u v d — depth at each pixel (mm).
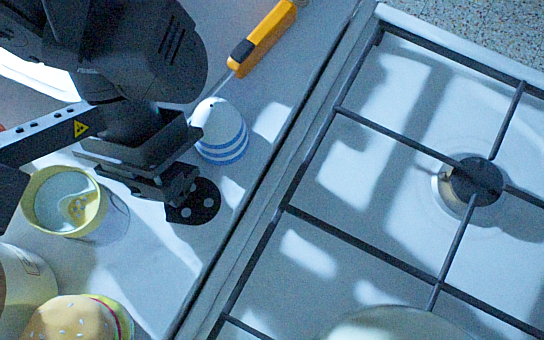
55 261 478
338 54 562
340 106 511
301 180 531
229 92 534
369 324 378
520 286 500
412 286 499
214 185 499
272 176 518
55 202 399
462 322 489
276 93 535
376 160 539
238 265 503
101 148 403
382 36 560
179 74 339
